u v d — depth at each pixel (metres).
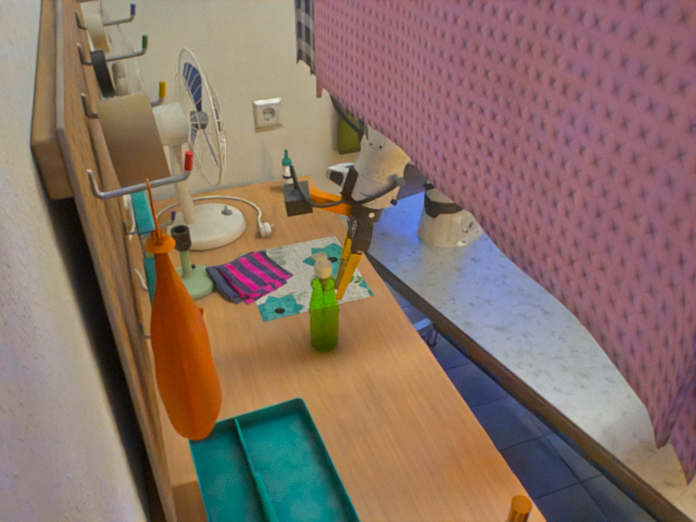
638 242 0.144
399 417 1.160
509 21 0.178
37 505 0.220
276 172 1.914
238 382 1.228
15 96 0.358
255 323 1.369
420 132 0.243
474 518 0.996
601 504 1.979
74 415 0.329
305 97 1.812
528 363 1.460
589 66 0.151
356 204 1.088
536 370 1.442
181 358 0.566
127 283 0.688
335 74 0.315
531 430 2.213
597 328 0.165
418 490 1.037
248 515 0.909
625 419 1.328
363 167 1.067
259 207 1.763
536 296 1.660
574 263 0.171
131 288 0.757
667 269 0.136
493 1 0.182
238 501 0.927
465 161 0.217
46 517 0.229
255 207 1.755
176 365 0.545
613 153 0.148
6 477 0.192
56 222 0.414
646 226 0.140
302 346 1.311
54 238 0.390
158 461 0.565
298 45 0.837
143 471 0.659
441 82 0.216
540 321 1.579
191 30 1.602
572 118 0.160
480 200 0.215
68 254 0.439
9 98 0.337
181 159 1.517
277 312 1.397
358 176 1.075
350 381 1.232
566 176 0.167
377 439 1.120
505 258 1.799
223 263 1.547
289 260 1.557
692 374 0.138
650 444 1.276
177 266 1.536
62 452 0.280
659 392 0.146
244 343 1.318
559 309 1.617
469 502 1.019
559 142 0.168
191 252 1.584
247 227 1.679
